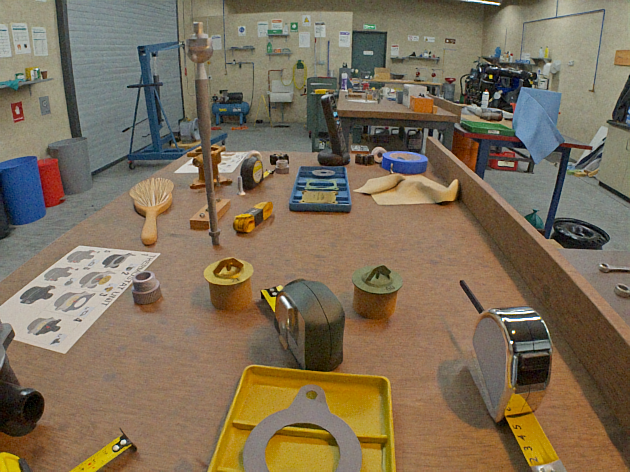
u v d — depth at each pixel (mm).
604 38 4256
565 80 5424
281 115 7455
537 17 6115
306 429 248
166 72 5774
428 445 243
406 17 9171
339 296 417
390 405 261
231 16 6666
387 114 2045
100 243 531
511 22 7291
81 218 2908
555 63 5680
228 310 391
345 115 2069
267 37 6804
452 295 417
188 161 974
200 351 333
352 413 268
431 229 585
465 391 288
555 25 5519
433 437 249
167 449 237
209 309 392
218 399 283
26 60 2896
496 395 253
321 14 6539
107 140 4351
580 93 5024
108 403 270
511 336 243
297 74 7075
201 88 433
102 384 287
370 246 530
